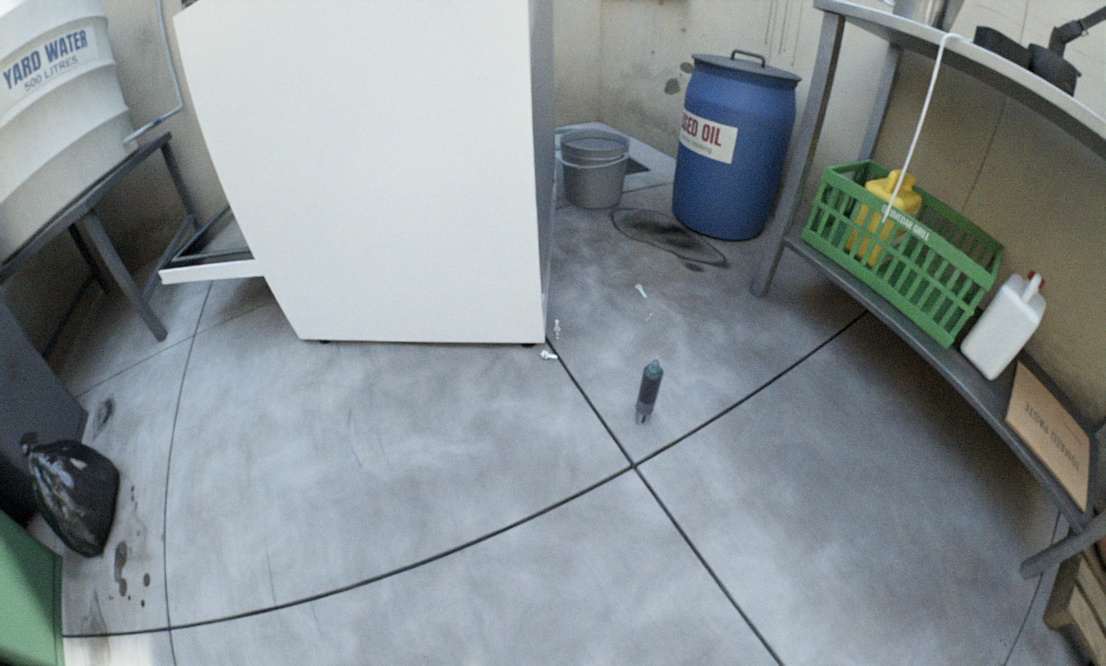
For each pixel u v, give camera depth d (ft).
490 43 1.627
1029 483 1.894
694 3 4.436
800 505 2.201
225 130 1.730
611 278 3.881
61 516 0.998
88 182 1.926
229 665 1.182
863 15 1.638
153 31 2.481
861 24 1.935
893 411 2.678
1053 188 1.608
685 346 3.241
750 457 2.490
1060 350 1.851
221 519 1.904
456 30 1.564
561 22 6.060
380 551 1.979
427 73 1.711
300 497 2.157
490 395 2.872
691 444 2.584
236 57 1.424
